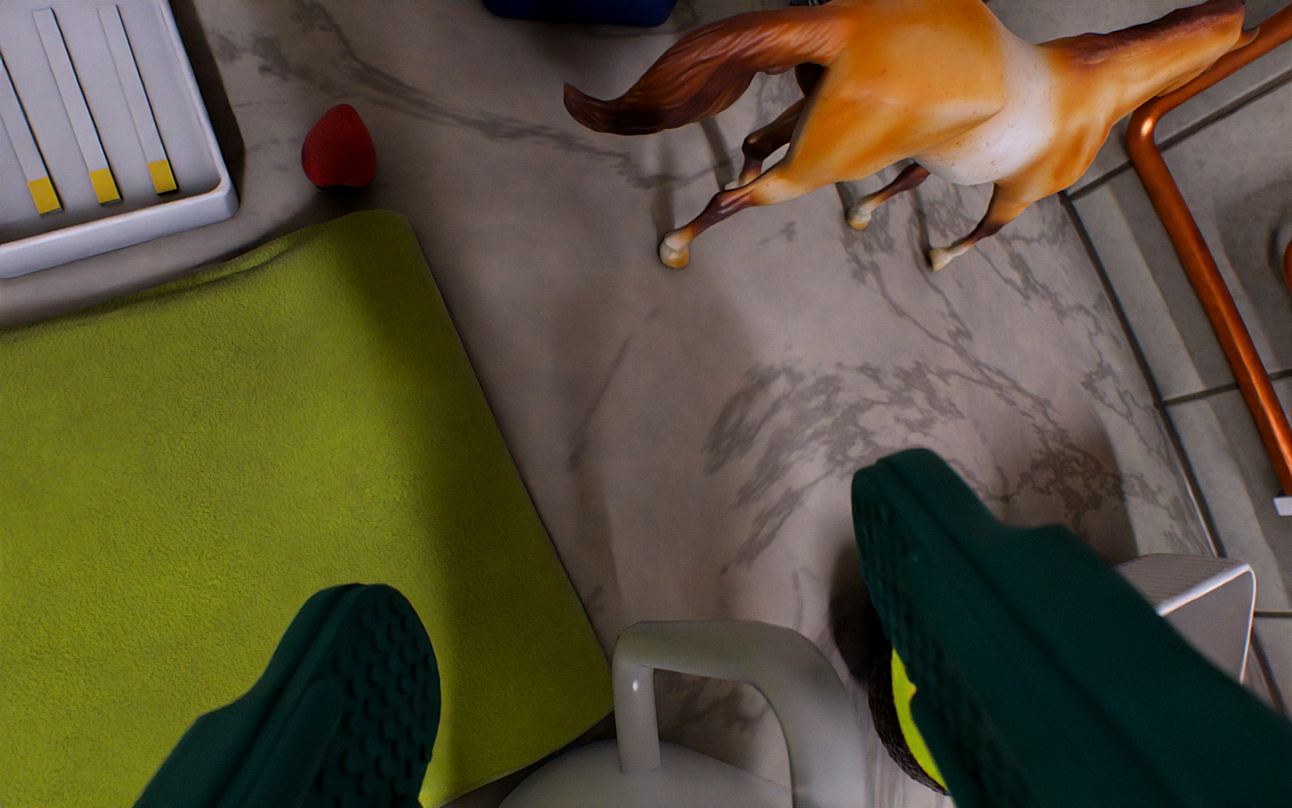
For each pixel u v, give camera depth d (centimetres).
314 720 6.1
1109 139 34.7
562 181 23.8
